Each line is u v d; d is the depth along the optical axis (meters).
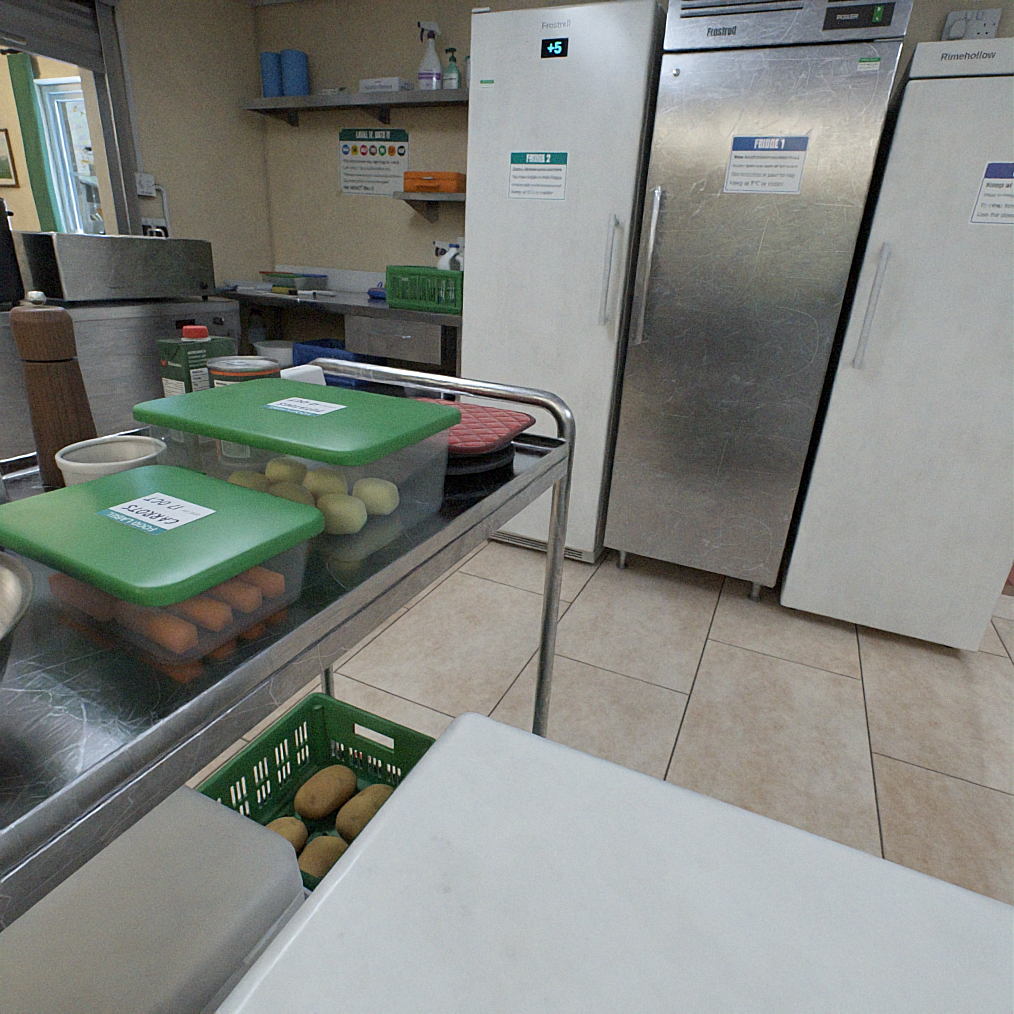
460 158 2.794
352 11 2.786
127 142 2.484
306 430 0.481
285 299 2.697
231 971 0.575
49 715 0.318
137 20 2.507
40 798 0.271
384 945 0.271
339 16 2.817
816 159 1.707
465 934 0.277
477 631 1.999
